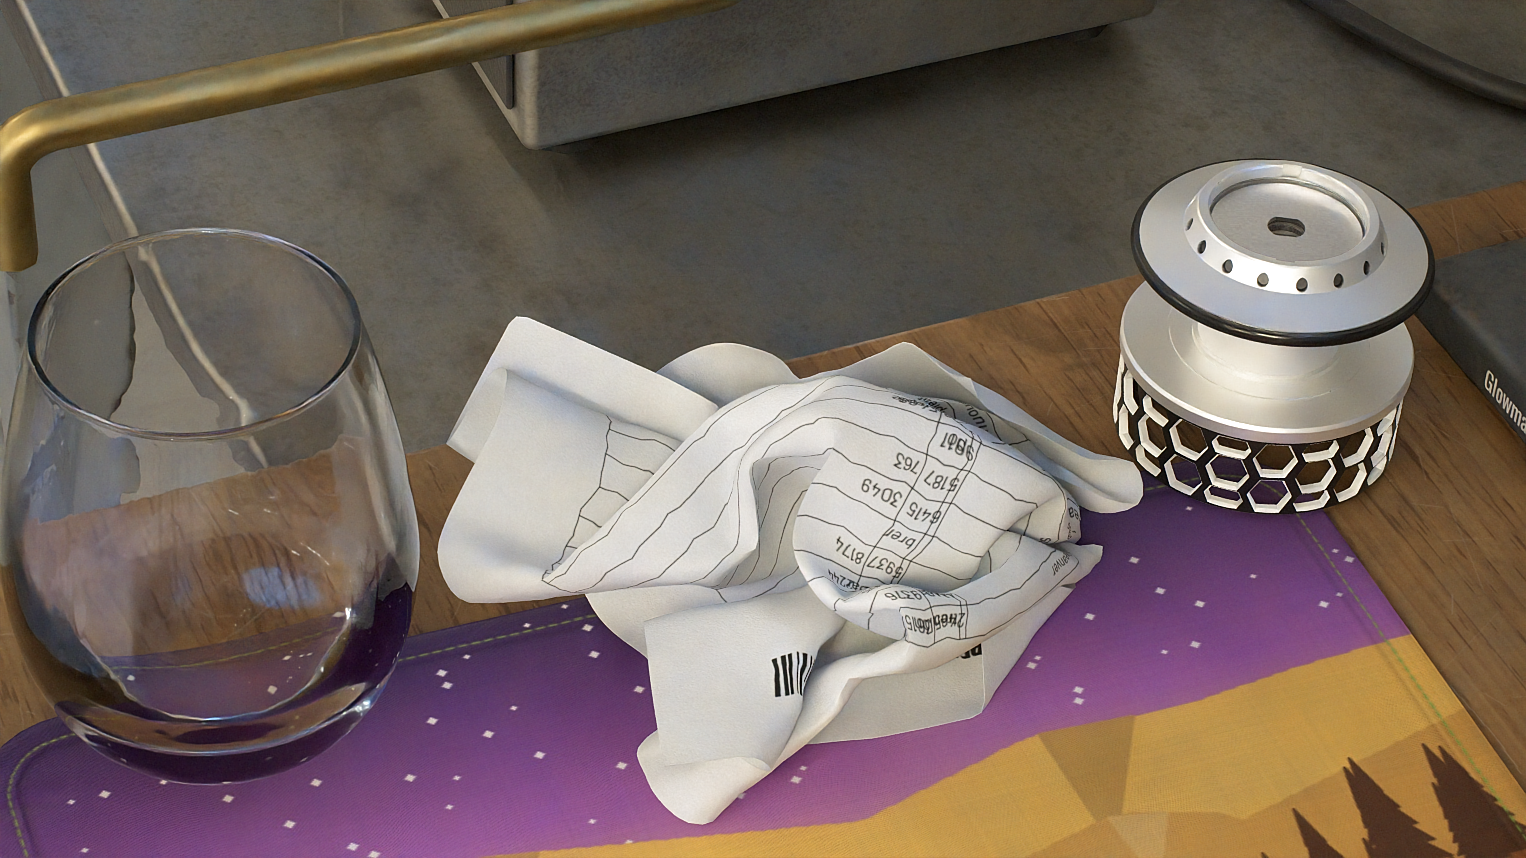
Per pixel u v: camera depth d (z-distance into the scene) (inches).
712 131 39.97
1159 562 32.23
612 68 38.67
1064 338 34.52
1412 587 32.21
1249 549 32.40
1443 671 31.46
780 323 37.62
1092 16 40.90
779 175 39.44
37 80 41.13
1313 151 40.14
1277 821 30.02
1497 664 31.55
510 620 31.38
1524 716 31.10
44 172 53.29
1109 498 31.82
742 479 29.91
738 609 29.89
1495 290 34.04
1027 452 31.62
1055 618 31.66
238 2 41.38
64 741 30.13
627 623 31.35
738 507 30.12
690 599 31.51
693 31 38.79
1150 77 41.03
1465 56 41.57
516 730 30.43
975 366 34.17
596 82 38.70
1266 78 41.11
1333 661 31.41
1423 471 33.34
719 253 38.42
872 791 30.08
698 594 31.51
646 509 30.09
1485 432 33.77
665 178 39.32
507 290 37.83
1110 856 29.66
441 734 30.36
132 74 40.30
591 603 31.49
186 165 39.15
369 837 29.49
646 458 31.33
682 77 39.12
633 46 38.60
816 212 38.99
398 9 41.40
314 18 41.21
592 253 38.33
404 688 30.73
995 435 31.58
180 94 35.42
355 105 40.05
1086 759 30.45
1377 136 40.39
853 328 37.61
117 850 29.28
